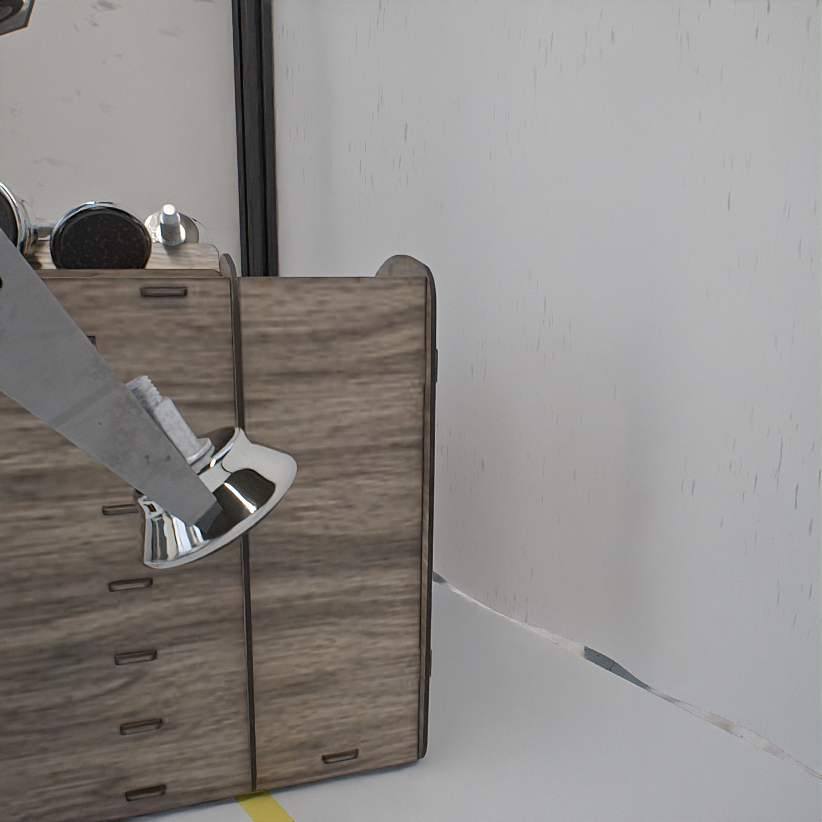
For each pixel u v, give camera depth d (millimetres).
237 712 419
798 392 450
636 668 561
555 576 614
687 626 523
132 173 766
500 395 620
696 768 466
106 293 353
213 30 791
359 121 714
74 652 385
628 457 547
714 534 501
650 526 534
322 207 782
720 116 459
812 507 450
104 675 392
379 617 432
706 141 467
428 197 667
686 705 1907
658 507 526
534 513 615
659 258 503
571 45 533
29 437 357
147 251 408
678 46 472
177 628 398
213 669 409
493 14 576
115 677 394
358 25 697
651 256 509
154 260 426
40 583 373
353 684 437
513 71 568
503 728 502
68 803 402
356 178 728
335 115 735
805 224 435
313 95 770
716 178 466
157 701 404
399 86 673
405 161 682
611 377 550
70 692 389
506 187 587
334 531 413
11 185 698
